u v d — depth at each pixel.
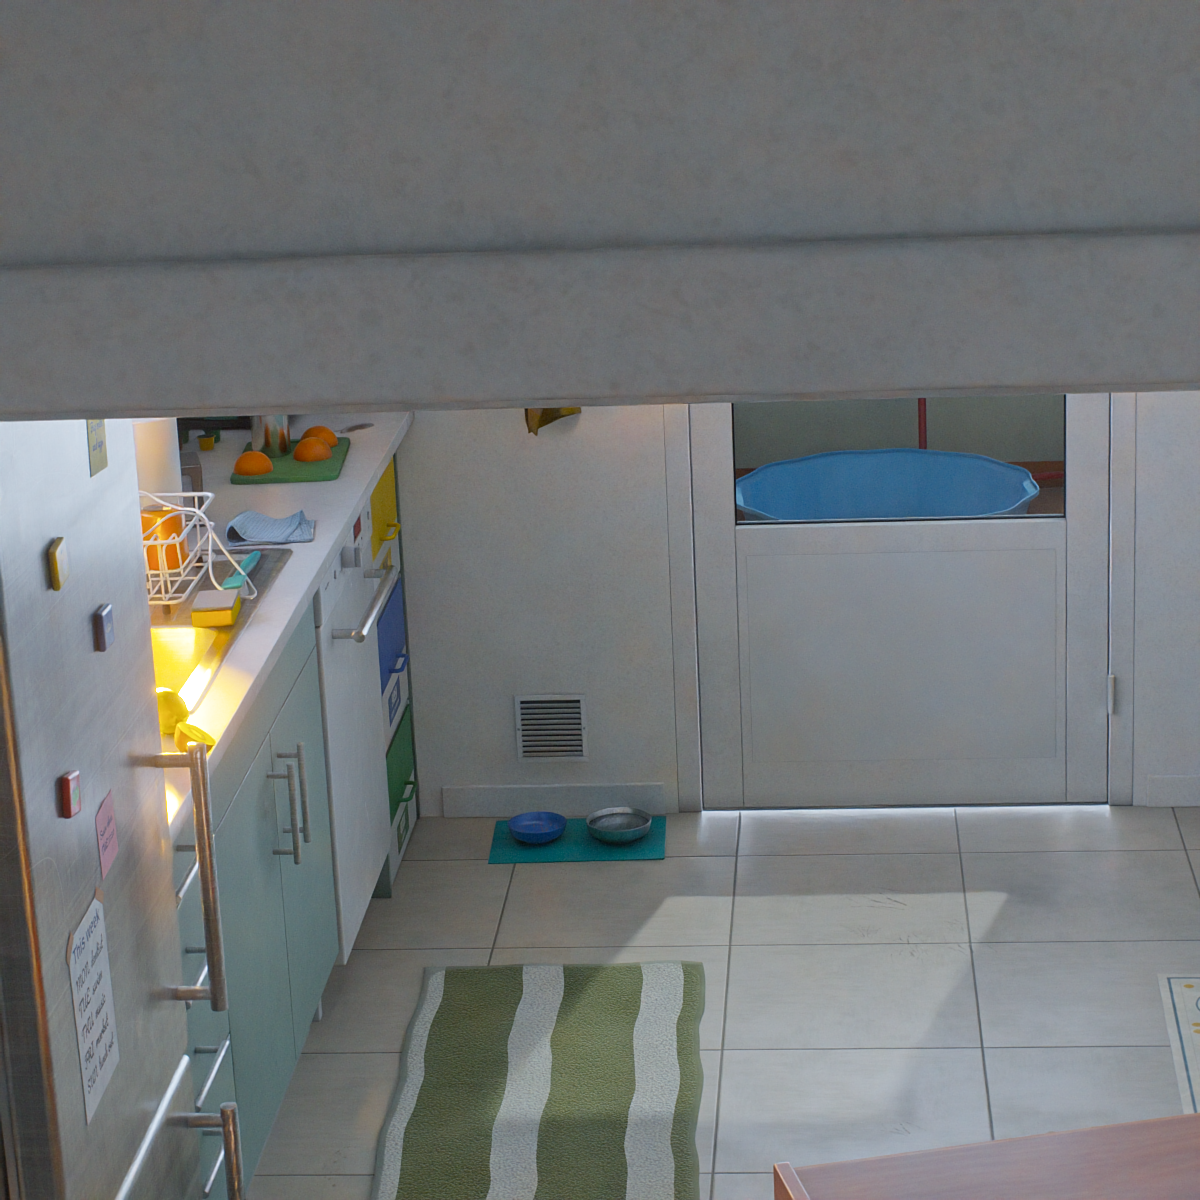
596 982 5.422
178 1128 3.582
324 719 5.136
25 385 0.868
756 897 5.797
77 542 3.166
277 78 0.850
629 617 6.138
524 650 6.176
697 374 0.852
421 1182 4.713
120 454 3.363
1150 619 6.059
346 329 0.856
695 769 6.226
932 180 0.845
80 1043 3.132
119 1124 3.295
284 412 0.879
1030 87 0.836
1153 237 0.834
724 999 5.349
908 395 0.864
